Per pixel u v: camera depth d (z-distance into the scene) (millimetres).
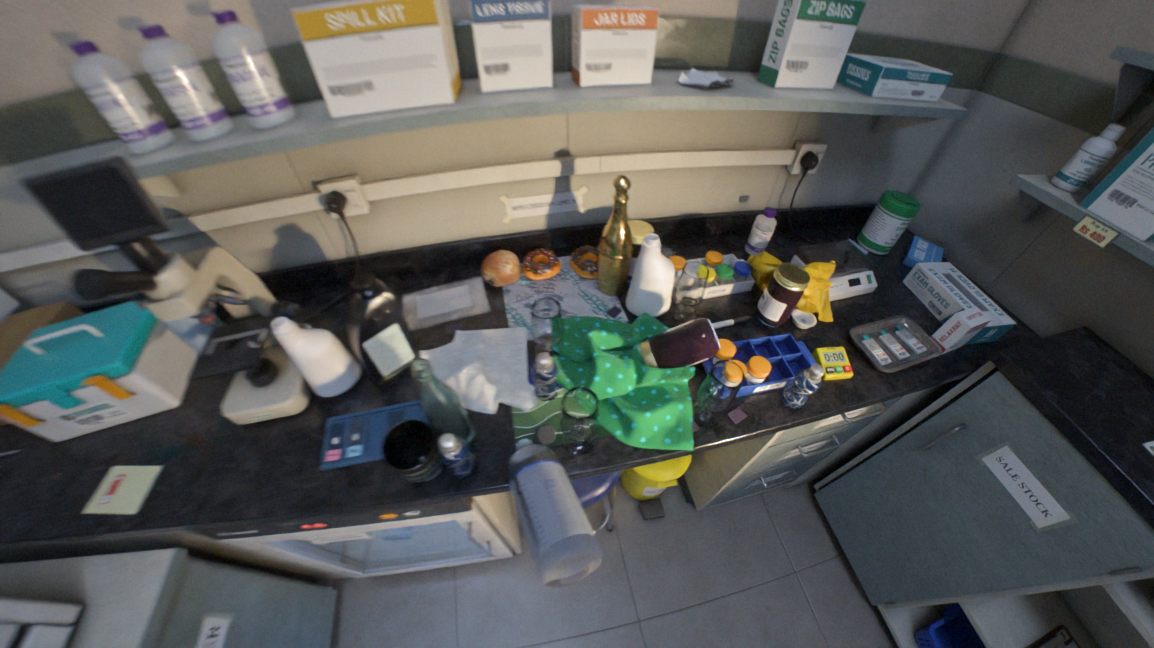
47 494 523
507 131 738
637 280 753
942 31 692
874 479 976
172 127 576
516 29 504
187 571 590
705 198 954
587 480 819
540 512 447
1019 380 592
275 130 503
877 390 675
